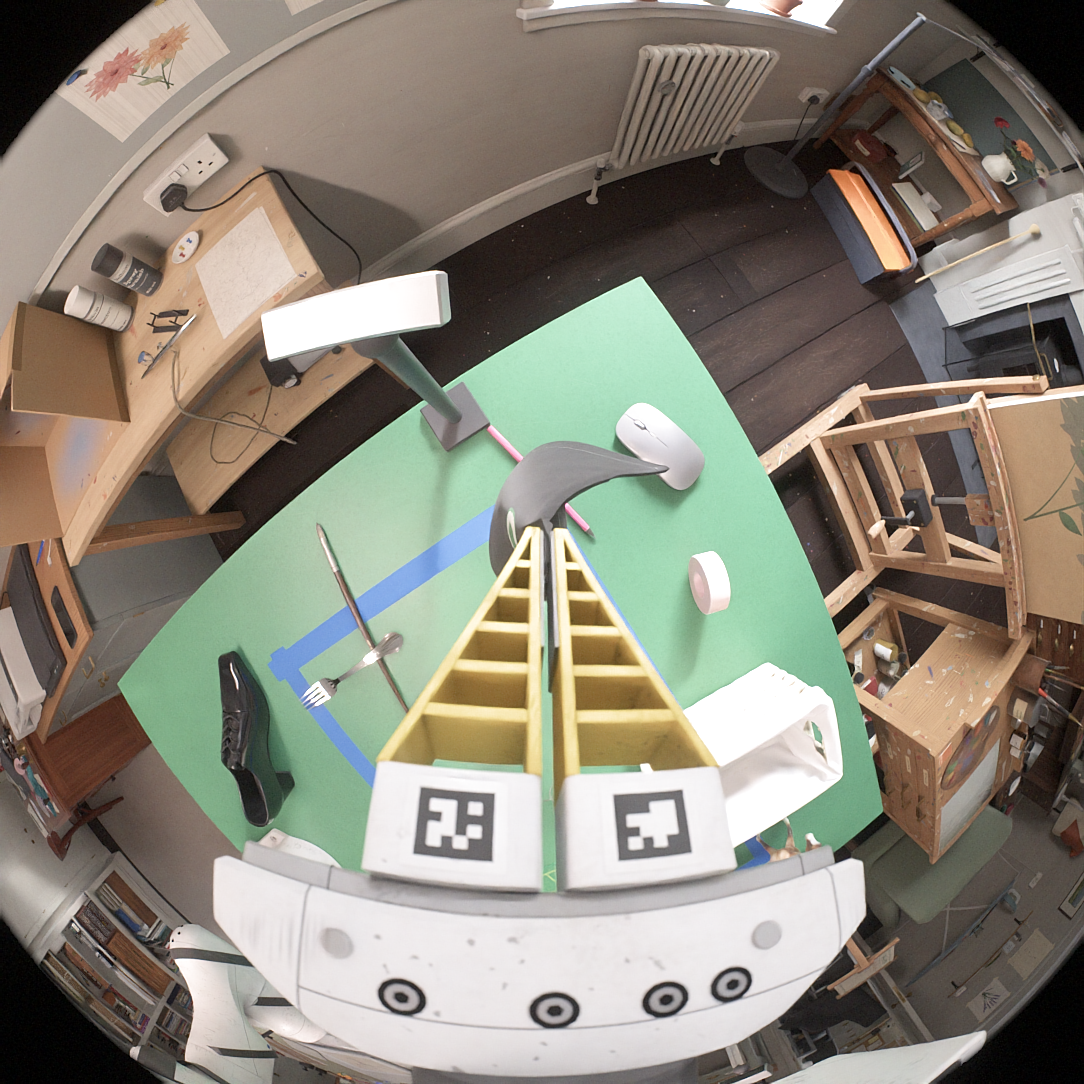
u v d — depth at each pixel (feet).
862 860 4.130
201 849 4.558
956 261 3.279
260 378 3.341
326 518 1.673
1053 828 2.877
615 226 4.041
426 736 0.288
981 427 1.668
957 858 2.685
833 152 3.956
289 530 1.668
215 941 0.823
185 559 3.530
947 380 4.404
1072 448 1.064
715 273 4.142
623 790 0.238
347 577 1.701
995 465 1.673
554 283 4.088
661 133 2.951
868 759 1.952
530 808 0.227
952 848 2.919
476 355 4.129
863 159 3.485
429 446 1.668
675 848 0.207
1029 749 1.768
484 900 0.195
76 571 1.975
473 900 0.194
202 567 3.756
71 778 2.207
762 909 0.165
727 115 2.802
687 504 1.740
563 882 0.212
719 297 4.174
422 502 1.688
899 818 2.956
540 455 0.951
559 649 0.333
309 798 1.796
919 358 4.350
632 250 4.081
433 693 0.285
